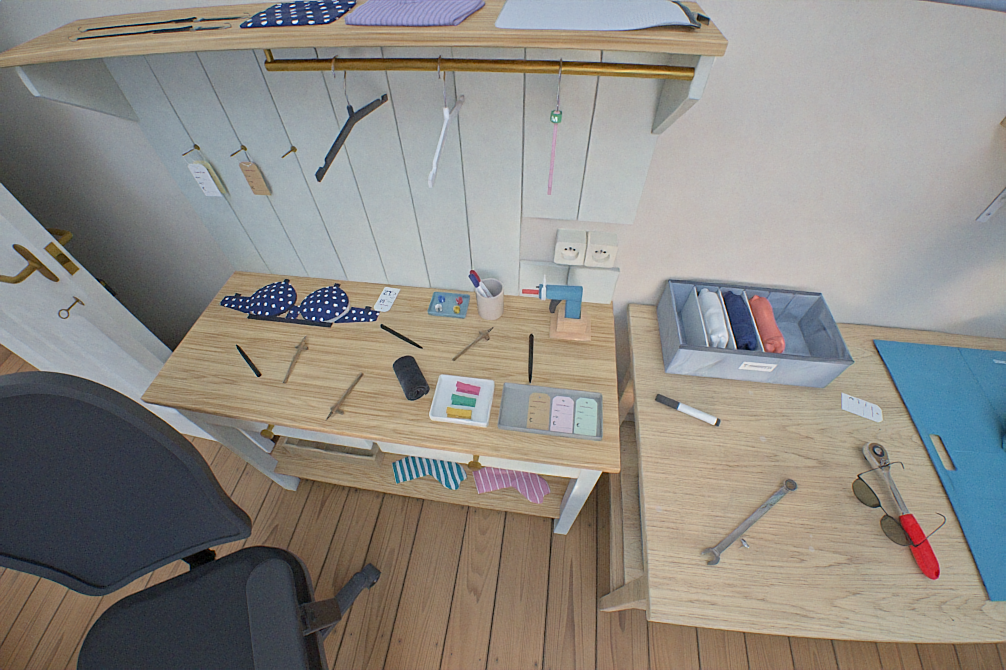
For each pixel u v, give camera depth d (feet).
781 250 2.834
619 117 2.263
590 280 3.279
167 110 2.617
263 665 1.977
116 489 2.337
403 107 2.402
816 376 2.775
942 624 1.907
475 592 4.184
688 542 2.271
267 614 2.129
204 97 2.512
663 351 3.099
